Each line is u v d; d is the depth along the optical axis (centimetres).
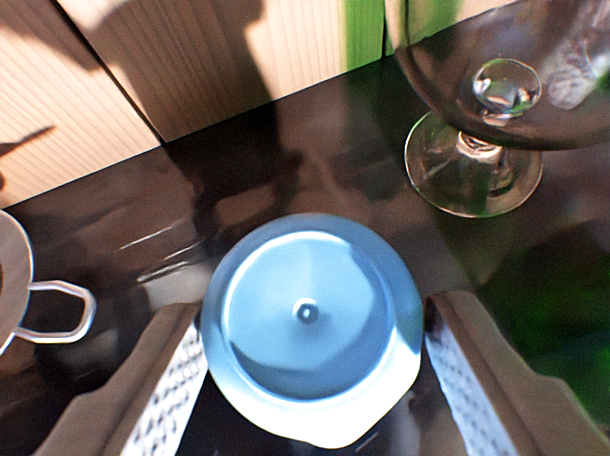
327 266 9.3
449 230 19.6
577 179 19.8
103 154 22.1
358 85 23.2
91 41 16.4
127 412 6.9
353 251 9.3
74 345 19.6
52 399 18.8
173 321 9.5
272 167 21.9
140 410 7.0
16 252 16.2
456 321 8.9
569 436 5.8
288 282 9.2
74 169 22.2
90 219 22.0
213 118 22.8
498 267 18.7
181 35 17.7
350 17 20.2
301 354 8.7
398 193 20.5
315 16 19.4
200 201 21.6
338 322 8.8
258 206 21.2
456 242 19.3
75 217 22.2
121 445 6.3
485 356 7.6
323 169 21.5
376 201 20.5
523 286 18.3
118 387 7.4
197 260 20.5
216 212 21.3
